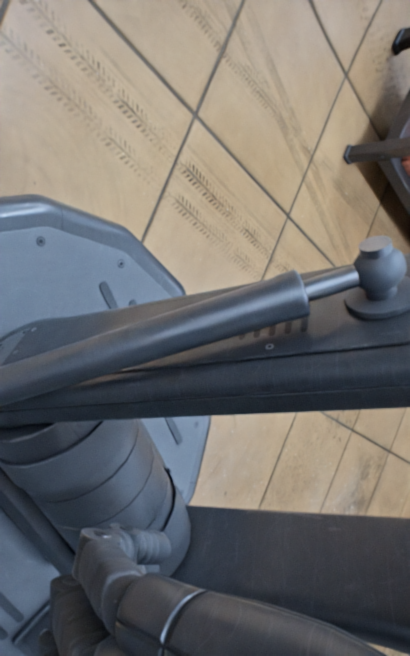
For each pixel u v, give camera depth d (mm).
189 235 866
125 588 115
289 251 1060
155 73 750
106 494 373
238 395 243
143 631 104
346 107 1073
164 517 422
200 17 777
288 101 951
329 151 1070
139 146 759
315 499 1395
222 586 419
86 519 382
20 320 421
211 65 813
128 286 486
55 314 441
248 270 988
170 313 251
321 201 1093
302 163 1020
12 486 407
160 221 818
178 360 265
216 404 252
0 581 468
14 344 371
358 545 400
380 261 217
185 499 620
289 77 937
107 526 389
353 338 223
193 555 454
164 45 747
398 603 357
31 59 627
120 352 254
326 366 219
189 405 260
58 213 424
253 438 1133
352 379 214
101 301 470
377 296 230
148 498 402
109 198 745
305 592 388
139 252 487
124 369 280
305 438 1283
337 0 970
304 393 228
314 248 1116
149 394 266
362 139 1140
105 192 739
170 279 524
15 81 621
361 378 212
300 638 91
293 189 1021
